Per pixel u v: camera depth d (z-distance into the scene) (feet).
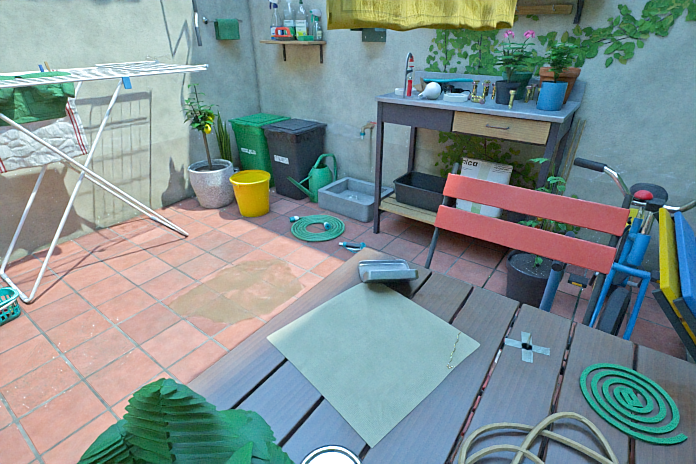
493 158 6.976
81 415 3.995
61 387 4.308
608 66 5.469
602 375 1.586
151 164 8.224
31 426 3.884
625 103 5.521
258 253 6.899
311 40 7.911
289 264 6.576
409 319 1.903
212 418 0.673
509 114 5.146
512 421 1.411
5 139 5.737
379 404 1.470
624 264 4.149
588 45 5.510
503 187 3.075
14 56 5.950
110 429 0.731
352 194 9.051
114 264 6.570
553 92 5.037
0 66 5.853
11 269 6.430
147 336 5.026
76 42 6.540
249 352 1.712
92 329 5.143
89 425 3.894
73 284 6.052
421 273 2.271
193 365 4.592
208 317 5.360
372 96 8.005
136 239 7.356
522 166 6.730
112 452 0.705
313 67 8.625
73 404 4.112
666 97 5.227
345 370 1.617
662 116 5.332
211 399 1.494
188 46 8.144
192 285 6.032
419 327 1.852
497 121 5.310
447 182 3.314
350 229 7.735
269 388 1.540
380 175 6.974
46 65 5.847
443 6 2.481
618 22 5.201
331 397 1.498
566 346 1.752
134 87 7.502
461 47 6.545
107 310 5.492
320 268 6.466
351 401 1.482
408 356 1.687
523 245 2.984
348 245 7.032
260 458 0.739
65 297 5.758
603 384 1.546
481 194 3.162
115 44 7.024
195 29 7.684
